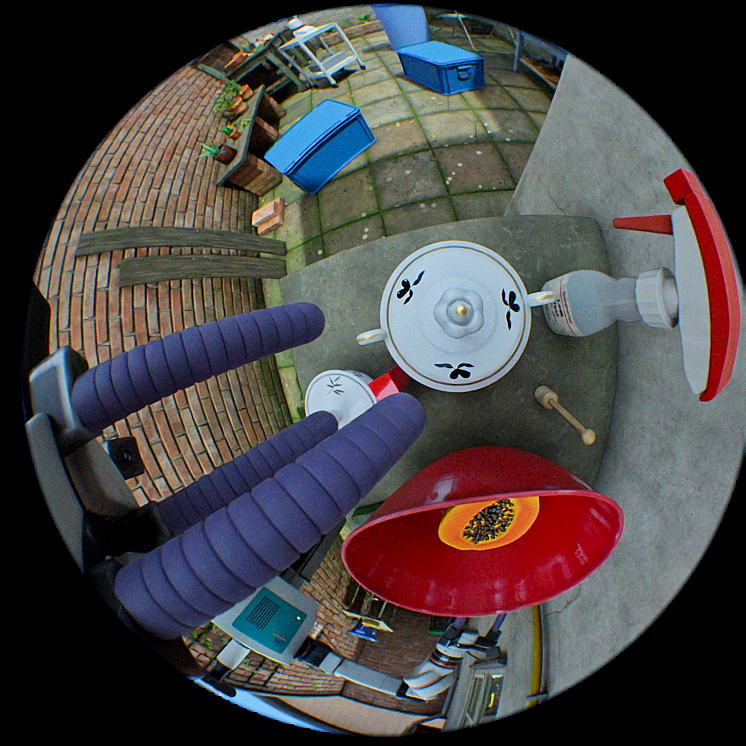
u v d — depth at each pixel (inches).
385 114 29.45
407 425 2.13
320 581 49.08
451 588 7.40
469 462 6.00
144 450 18.38
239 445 40.01
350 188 38.50
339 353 10.59
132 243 13.47
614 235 4.50
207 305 34.76
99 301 10.60
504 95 17.25
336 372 8.33
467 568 8.32
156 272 20.39
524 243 6.88
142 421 19.31
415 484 6.11
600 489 7.06
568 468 8.23
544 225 6.31
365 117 30.90
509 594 5.74
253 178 35.66
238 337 2.01
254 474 2.51
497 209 31.43
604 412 7.07
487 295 4.30
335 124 23.62
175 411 26.40
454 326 3.55
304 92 29.29
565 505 6.34
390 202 37.25
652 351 3.98
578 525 5.19
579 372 7.28
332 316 10.25
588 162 3.42
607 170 2.70
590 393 7.24
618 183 2.59
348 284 9.63
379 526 8.15
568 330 5.73
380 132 31.93
